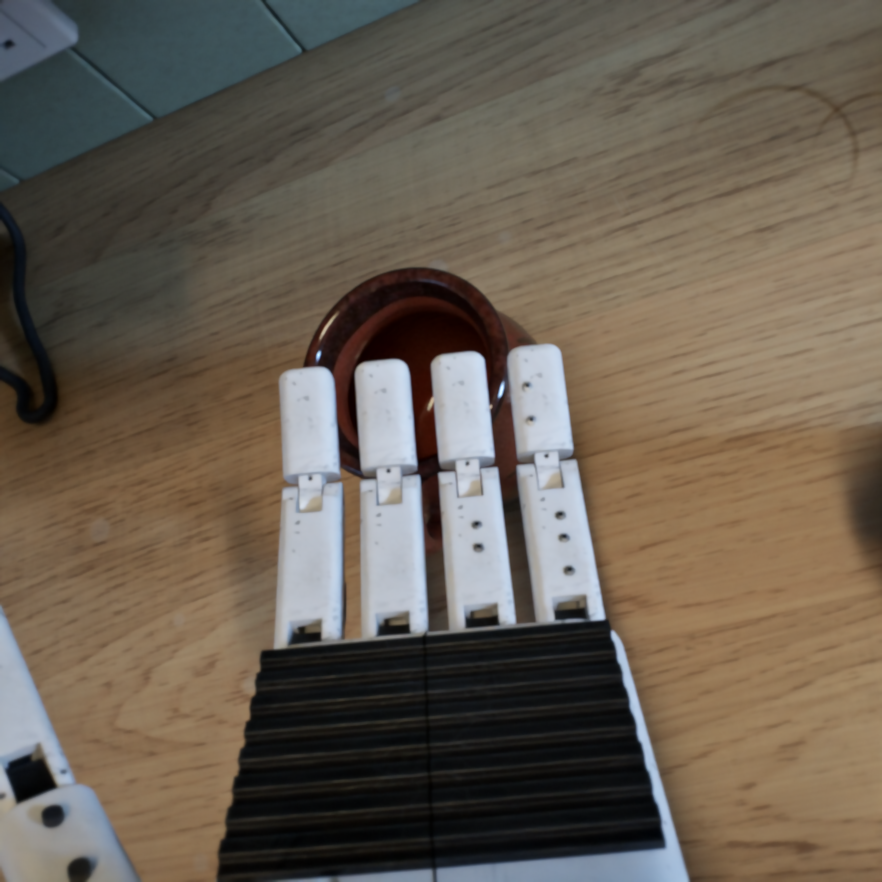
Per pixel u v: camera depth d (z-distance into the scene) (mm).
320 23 501
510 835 160
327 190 493
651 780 167
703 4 442
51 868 169
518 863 159
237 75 525
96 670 475
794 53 420
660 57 443
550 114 457
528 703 186
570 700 186
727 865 356
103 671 473
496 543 237
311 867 160
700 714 372
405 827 163
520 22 475
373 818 167
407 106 487
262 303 491
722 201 416
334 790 174
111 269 533
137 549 483
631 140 438
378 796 170
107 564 487
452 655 201
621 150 439
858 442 374
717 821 361
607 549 399
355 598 434
